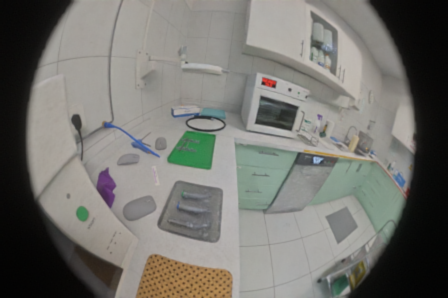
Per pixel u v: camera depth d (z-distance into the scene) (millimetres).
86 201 60
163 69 741
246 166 860
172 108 898
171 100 1006
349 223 694
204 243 203
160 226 210
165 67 760
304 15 490
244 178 913
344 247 431
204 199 315
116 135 419
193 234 216
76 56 103
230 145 629
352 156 725
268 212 1104
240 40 939
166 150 502
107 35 197
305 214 1080
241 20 837
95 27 118
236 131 813
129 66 405
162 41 602
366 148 846
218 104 1240
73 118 143
